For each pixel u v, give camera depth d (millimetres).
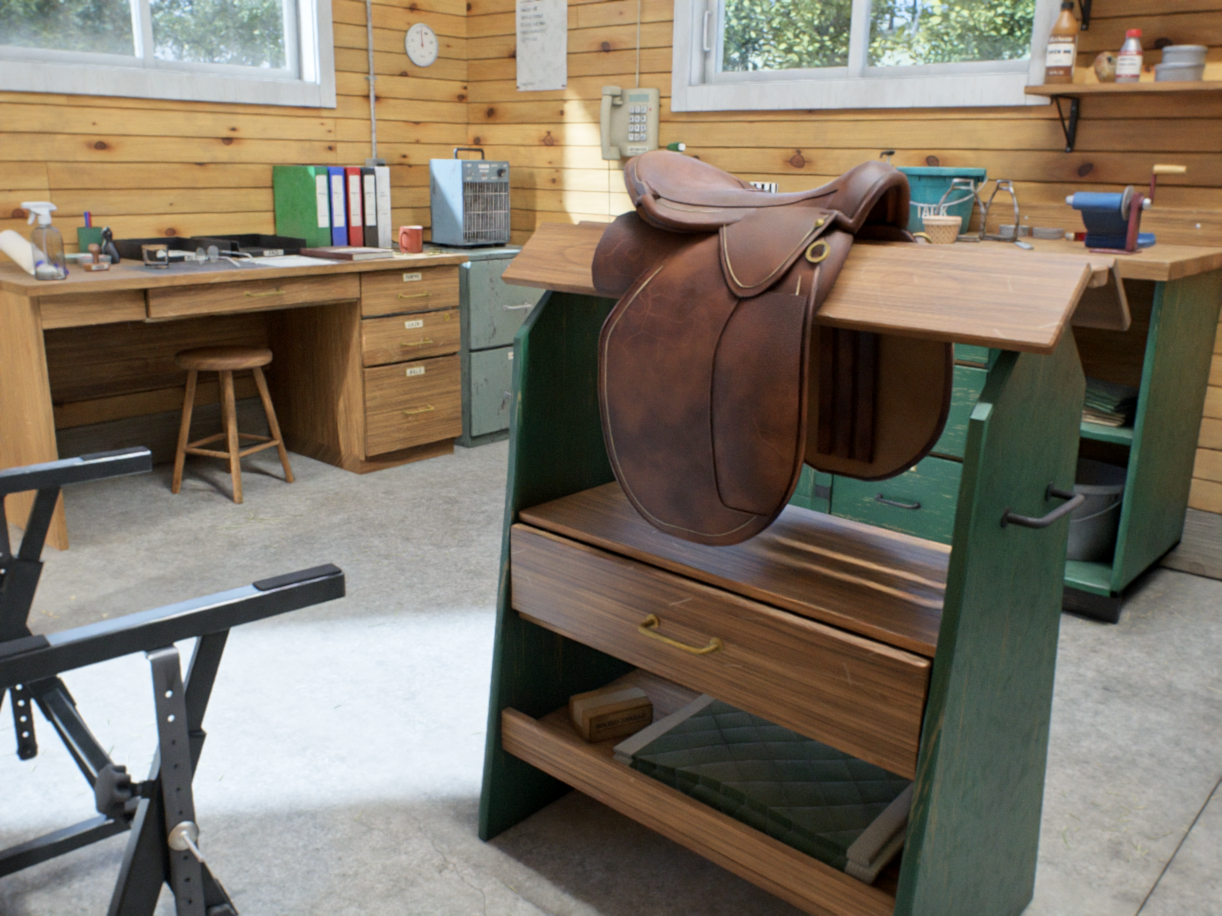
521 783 1805
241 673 2326
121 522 3250
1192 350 2672
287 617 2609
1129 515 2527
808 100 3479
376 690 2263
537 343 1636
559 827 1813
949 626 1205
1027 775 1507
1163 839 1811
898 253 1294
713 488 1353
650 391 1398
